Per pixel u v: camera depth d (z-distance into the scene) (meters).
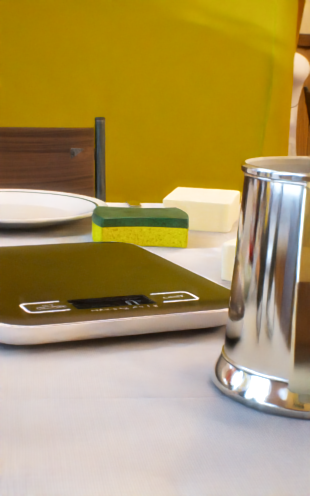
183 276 0.686
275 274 0.472
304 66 3.148
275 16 1.771
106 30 1.795
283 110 1.801
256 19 1.786
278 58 1.781
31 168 1.447
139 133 1.835
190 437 0.444
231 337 0.502
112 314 0.580
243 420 0.467
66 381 0.512
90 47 1.802
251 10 1.783
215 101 1.820
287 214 0.466
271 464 0.418
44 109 1.828
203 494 0.387
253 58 1.802
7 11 1.790
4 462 0.409
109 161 1.848
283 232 0.468
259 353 0.482
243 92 1.815
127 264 0.717
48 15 1.791
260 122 1.827
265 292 0.477
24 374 0.520
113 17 1.790
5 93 1.823
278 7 1.761
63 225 0.970
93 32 1.796
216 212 0.962
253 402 0.480
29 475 0.397
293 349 0.431
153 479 0.398
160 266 0.715
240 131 1.831
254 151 1.839
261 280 0.478
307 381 0.433
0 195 1.062
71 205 1.031
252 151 1.839
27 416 0.461
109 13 1.788
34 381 0.510
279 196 0.468
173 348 0.578
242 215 0.495
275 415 0.476
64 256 0.736
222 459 0.421
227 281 0.755
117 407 0.478
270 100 1.801
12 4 1.787
